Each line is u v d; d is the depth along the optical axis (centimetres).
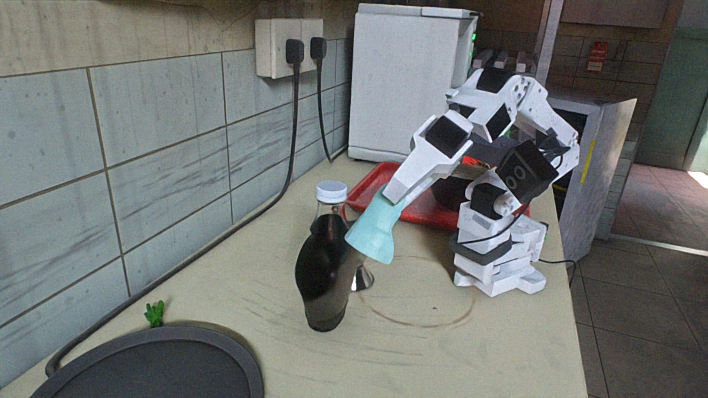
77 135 39.2
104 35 39.9
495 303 51.0
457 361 42.1
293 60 64.8
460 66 105.4
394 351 42.8
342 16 91.7
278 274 53.9
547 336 46.1
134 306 46.7
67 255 40.5
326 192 39.4
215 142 58.6
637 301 197.2
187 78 51.3
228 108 60.0
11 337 36.8
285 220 67.4
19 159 34.7
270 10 65.3
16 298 36.6
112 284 46.3
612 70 220.5
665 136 378.9
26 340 38.1
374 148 91.8
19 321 37.2
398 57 83.2
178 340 40.6
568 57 225.1
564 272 58.1
